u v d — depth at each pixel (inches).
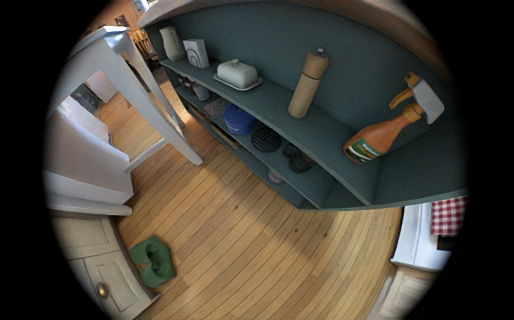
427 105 2.86
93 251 10.10
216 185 32.31
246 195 31.56
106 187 16.47
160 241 23.96
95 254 10.11
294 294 19.99
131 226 24.16
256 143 20.92
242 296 19.70
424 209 18.28
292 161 18.29
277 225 28.41
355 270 21.62
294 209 30.31
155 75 64.09
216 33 13.17
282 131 11.00
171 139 20.67
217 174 33.71
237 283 21.31
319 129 11.36
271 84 14.52
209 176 33.31
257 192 32.04
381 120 8.17
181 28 15.73
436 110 2.56
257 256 24.78
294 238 26.94
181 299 17.37
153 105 13.60
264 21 8.54
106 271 9.85
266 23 8.65
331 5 2.91
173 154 35.80
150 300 12.82
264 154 20.82
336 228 27.80
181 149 24.72
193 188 31.48
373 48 4.86
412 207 23.43
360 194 8.49
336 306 17.02
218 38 13.86
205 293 19.23
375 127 6.65
